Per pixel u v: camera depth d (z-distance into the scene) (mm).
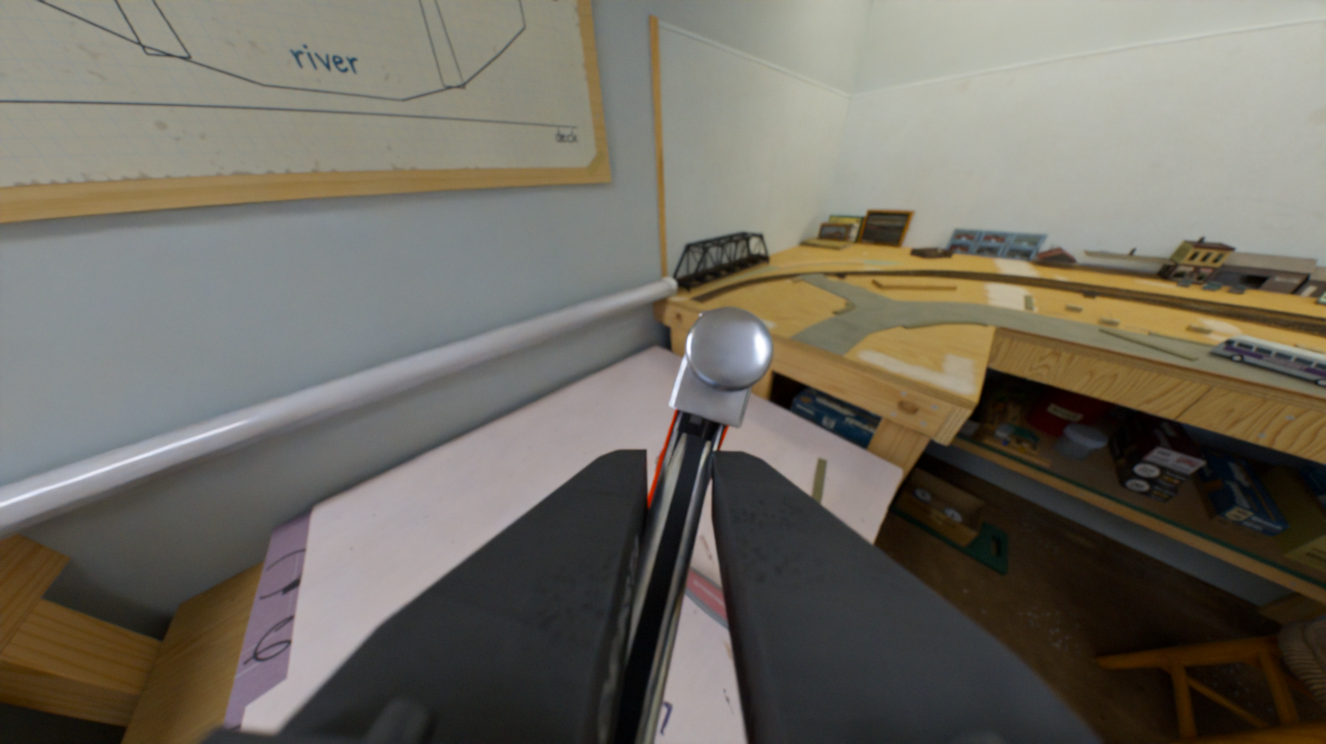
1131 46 738
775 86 882
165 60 276
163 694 341
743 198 978
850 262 1060
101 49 253
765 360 73
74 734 392
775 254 1231
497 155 492
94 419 324
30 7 225
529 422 642
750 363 73
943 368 472
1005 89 918
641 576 70
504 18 433
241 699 298
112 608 381
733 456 90
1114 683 816
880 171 1230
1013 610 980
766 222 1124
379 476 532
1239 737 530
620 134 625
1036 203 962
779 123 959
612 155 631
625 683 57
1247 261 704
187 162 306
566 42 496
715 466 86
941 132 1059
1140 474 757
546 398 713
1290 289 671
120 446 343
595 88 554
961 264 996
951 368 470
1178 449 712
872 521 426
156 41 270
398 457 566
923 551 1156
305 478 480
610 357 845
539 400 707
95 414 324
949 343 540
